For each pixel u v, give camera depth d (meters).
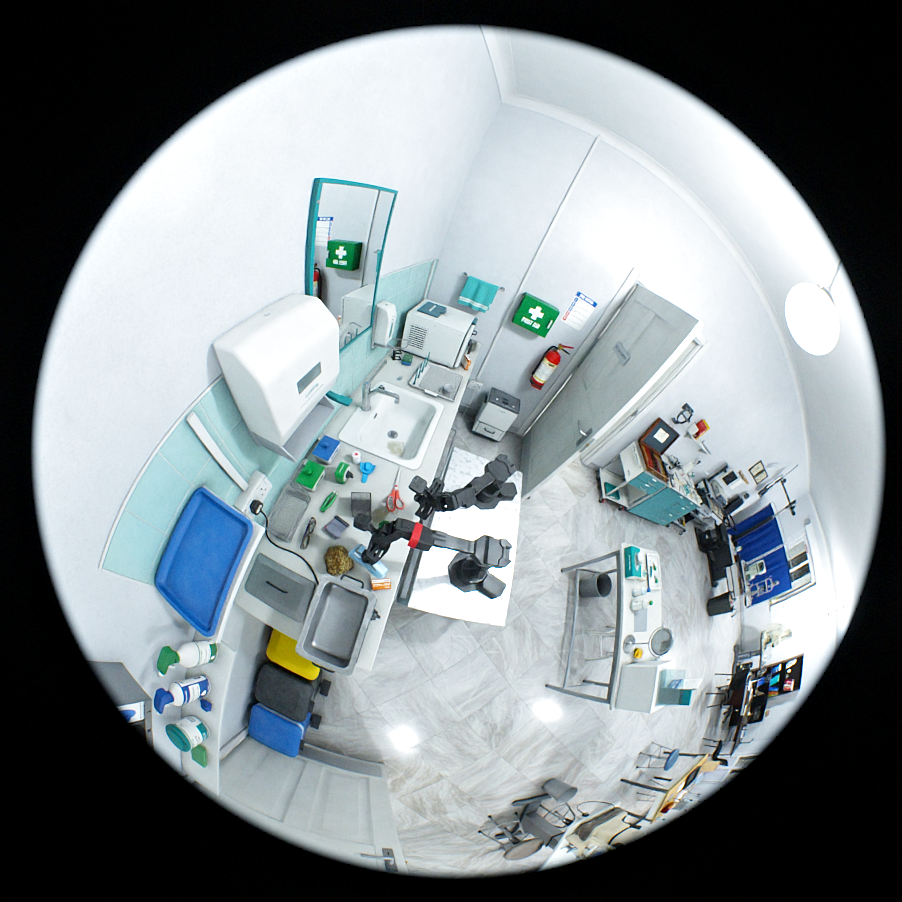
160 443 0.220
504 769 0.688
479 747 0.836
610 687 0.796
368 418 1.161
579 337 1.736
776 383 0.974
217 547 0.321
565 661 1.418
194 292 0.187
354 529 0.851
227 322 0.310
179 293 0.155
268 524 0.726
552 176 0.798
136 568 0.132
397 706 0.963
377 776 0.444
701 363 1.412
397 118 0.213
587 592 1.735
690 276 0.938
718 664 1.373
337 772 0.368
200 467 0.356
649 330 1.043
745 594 1.596
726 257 0.614
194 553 0.282
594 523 2.389
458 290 1.685
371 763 0.566
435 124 0.328
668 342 0.862
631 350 1.213
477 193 1.027
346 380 1.083
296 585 0.642
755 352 0.977
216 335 0.296
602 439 2.576
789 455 1.319
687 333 0.723
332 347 0.552
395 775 0.541
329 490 0.902
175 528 0.269
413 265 1.138
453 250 1.423
